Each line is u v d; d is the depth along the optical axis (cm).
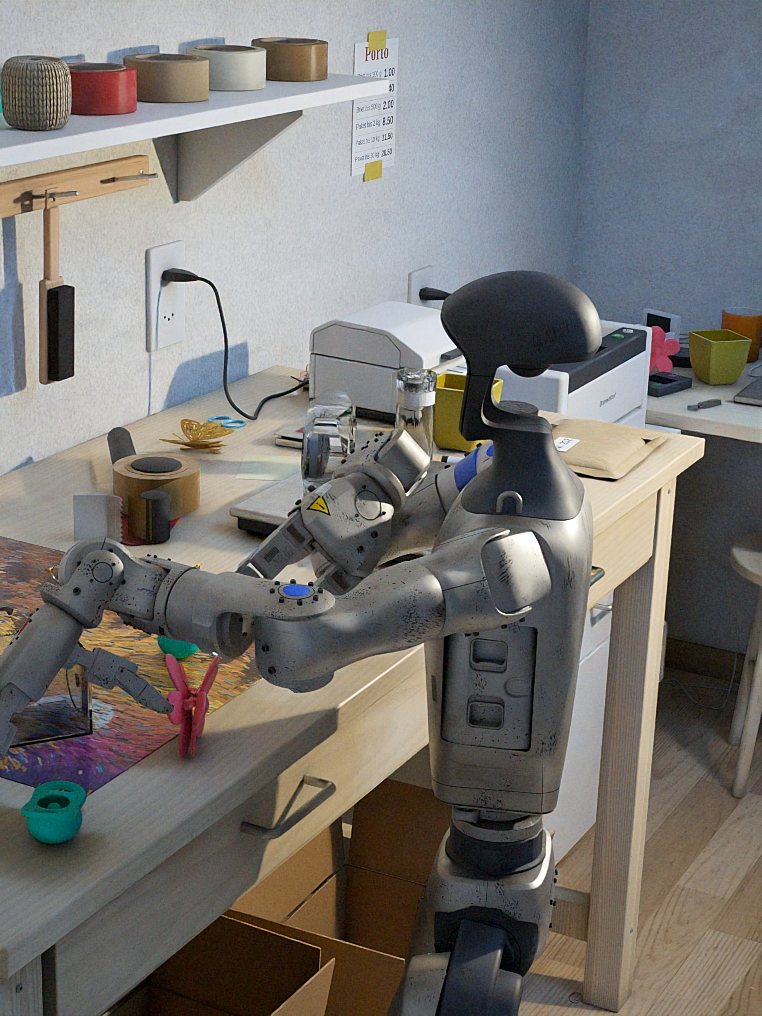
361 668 189.2
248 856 176.6
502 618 156.1
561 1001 295.2
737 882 331.3
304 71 260.7
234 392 283.0
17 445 246.7
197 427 257.3
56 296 237.7
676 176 388.4
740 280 388.1
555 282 163.8
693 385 357.2
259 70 249.9
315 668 147.0
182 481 227.3
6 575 209.7
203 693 166.9
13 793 162.1
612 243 398.9
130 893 159.2
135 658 189.4
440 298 339.1
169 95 234.8
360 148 312.6
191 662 188.9
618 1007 292.3
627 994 295.2
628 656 274.7
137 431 262.7
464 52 340.6
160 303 268.2
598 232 399.7
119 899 157.9
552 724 168.0
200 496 237.4
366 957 247.1
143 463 230.5
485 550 156.6
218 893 172.8
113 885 150.9
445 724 170.0
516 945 178.9
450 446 258.4
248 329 292.2
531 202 379.1
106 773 166.0
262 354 297.3
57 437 254.0
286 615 146.2
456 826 180.7
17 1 230.8
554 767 170.5
